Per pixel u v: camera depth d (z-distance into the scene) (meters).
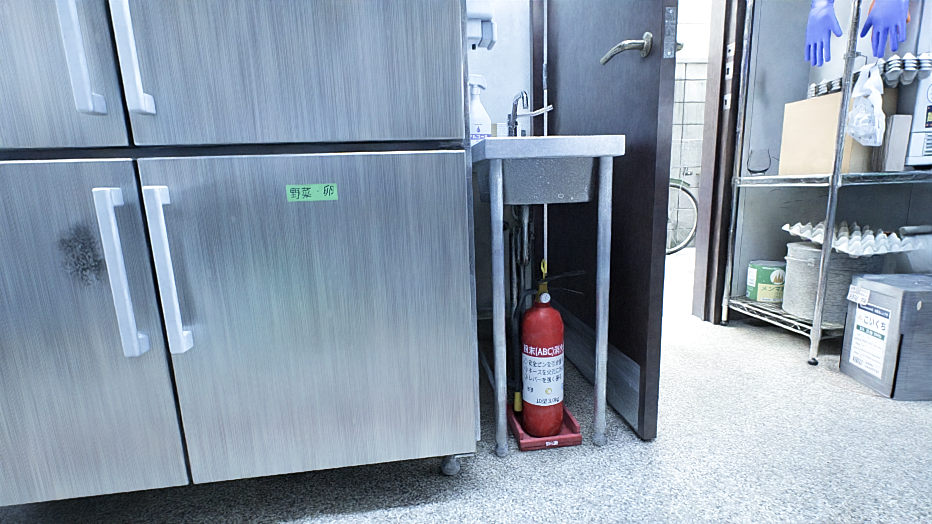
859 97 1.448
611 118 1.237
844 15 1.688
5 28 0.700
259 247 0.815
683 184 3.958
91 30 0.717
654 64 1.012
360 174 0.816
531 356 1.154
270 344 0.851
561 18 1.569
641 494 0.984
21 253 0.762
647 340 1.117
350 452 0.916
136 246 0.786
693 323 2.114
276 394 0.871
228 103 0.764
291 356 0.861
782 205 2.080
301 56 0.766
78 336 0.800
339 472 1.098
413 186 0.833
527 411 1.197
